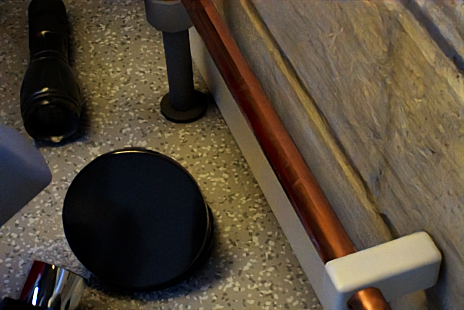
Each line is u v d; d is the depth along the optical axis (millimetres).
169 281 534
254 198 581
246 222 569
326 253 386
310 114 497
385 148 409
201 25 487
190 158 606
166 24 564
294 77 506
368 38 392
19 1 723
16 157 363
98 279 545
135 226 516
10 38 694
